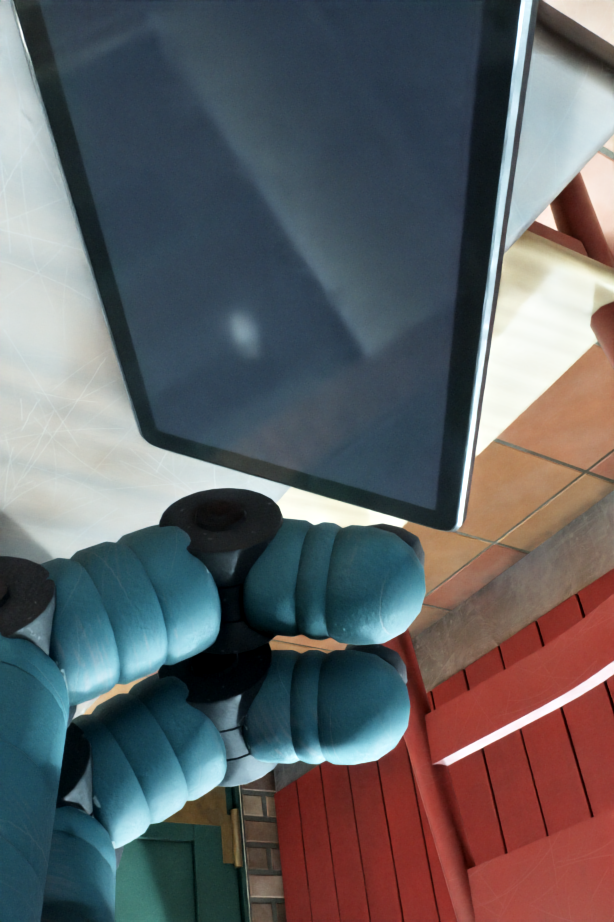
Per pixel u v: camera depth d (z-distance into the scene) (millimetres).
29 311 279
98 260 253
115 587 87
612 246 1298
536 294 704
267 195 214
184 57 193
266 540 92
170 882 2235
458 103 179
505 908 743
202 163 214
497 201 192
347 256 219
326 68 183
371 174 199
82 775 87
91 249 251
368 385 252
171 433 307
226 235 229
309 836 2296
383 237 211
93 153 224
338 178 203
